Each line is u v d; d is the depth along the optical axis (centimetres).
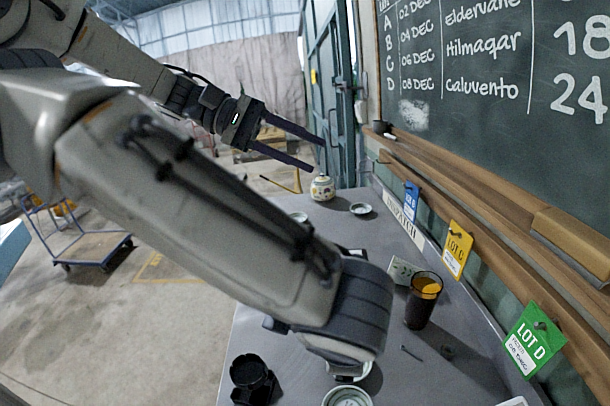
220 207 10.8
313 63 304.5
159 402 97.9
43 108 7.6
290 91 582.0
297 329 14.3
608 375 12.6
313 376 42.1
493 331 37.0
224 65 549.8
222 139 34.3
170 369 118.0
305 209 109.1
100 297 173.7
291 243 12.7
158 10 482.4
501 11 27.1
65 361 111.4
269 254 11.8
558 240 20.1
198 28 514.7
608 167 16.2
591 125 17.7
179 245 10.3
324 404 35.0
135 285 189.2
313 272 12.7
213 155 574.6
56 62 11.4
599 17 12.5
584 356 16.9
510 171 33.9
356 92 722.3
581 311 20.3
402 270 58.9
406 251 74.3
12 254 23.1
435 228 67.3
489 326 38.4
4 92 7.1
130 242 245.1
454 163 50.4
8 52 8.2
